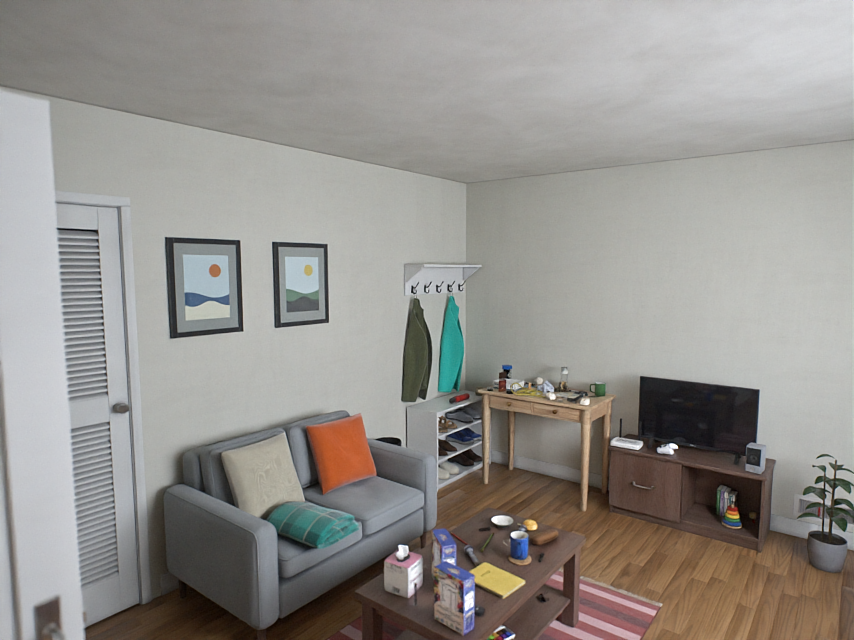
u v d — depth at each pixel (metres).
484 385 4.972
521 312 4.687
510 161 3.906
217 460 2.846
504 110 2.643
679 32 1.770
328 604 2.868
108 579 2.738
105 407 2.678
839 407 3.401
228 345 3.174
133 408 2.769
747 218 3.621
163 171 2.826
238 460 2.789
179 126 2.876
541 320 4.579
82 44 1.860
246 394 3.287
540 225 4.518
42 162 1.026
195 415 3.042
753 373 3.670
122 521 2.773
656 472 3.706
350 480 3.279
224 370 3.164
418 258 4.463
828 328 3.404
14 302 1.001
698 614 2.782
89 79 2.204
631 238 4.083
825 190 3.359
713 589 2.998
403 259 4.320
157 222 2.817
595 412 4.019
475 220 4.893
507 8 1.606
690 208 3.824
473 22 1.697
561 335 4.482
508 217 4.691
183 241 2.904
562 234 4.408
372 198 4.013
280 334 3.453
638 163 3.986
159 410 2.884
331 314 3.772
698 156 3.738
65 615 1.101
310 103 2.528
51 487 1.068
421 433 4.364
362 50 1.914
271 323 3.395
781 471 3.616
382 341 4.189
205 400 3.083
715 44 1.866
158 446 2.891
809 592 2.969
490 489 4.357
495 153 3.633
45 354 1.047
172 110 2.637
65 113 2.471
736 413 3.561
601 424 4.336
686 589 2.998
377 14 1.643
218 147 3.053
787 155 3.461
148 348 2.820
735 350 3.724
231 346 3.190
